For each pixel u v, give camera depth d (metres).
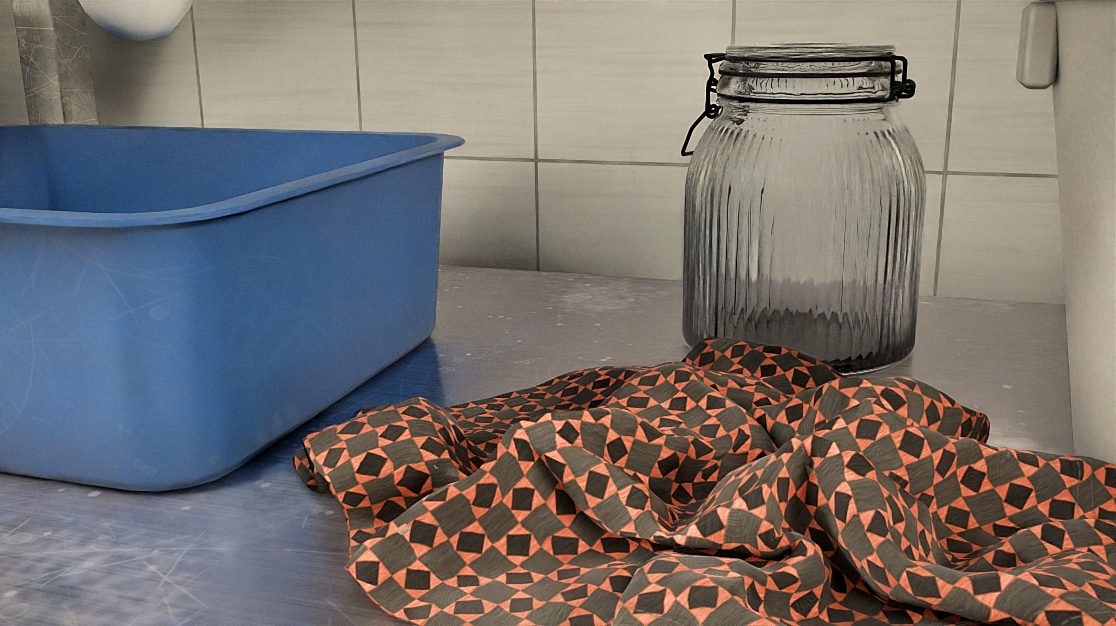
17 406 0.444
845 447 0.356
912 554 0.346
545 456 0.386
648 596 0.323
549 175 0.836
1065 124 0.404
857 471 0.347
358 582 0.358
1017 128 0.727
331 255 0.512
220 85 0.904
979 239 0.753
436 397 0.554
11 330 0.431
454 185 0.863
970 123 0.735
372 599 0.355
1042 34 0.401
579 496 0.382
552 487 0.392
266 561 0.389
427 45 0.839
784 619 0.333
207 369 0.432
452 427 0.444
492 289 0.770
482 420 0.515
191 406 0.432
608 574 0.361
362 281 0.547
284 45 0.877
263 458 0.480
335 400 0.540
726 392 0.479
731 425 0.433
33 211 0.406
